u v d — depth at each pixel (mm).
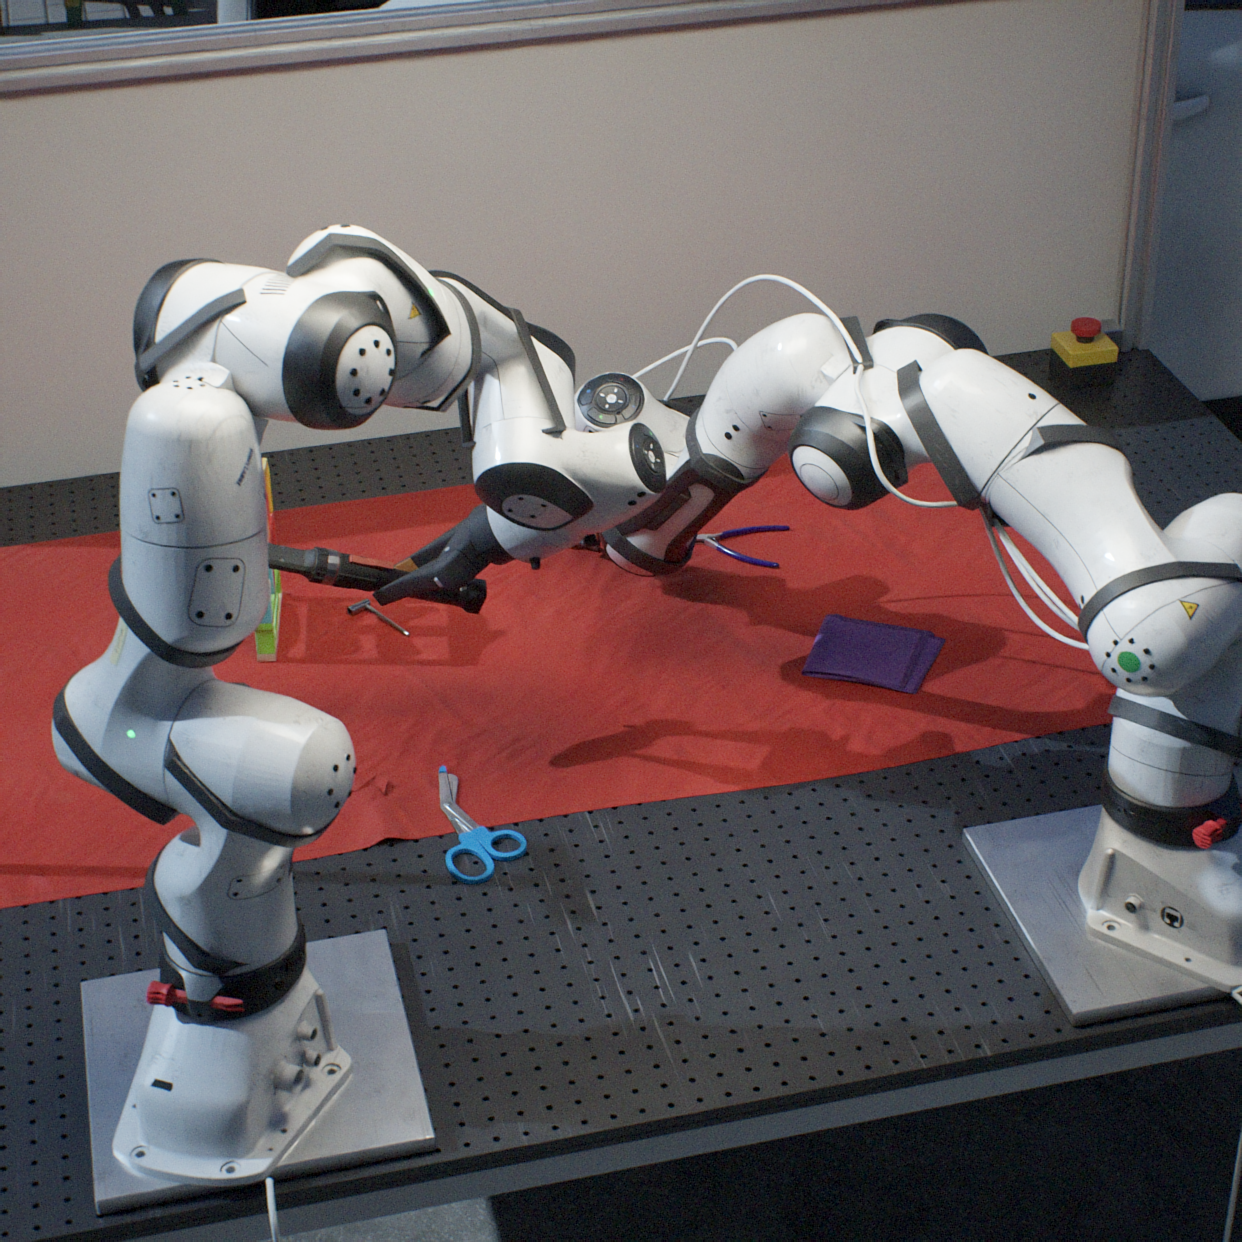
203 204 2813
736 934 2185
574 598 2692
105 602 2705
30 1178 1940
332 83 2774
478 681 2551
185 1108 1902
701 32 2853
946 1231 2867
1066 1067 2091
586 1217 2898
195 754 1794
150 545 1731
